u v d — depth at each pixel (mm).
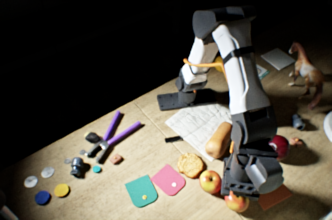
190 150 856
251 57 554
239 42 549
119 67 2348
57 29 2647
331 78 1082
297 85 1051
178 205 748
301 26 1297
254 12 557
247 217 734
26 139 1873
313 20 1332
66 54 2427
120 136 859
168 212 735
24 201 740
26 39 2537
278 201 764
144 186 774
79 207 735
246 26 555
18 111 2019
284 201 765
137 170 807
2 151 1810
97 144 836
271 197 770
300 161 846
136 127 892
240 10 561
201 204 752
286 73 1090
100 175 793
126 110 945
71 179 783
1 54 2397
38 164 808
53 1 2273
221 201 759
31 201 740
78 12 2838
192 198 761
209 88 1008
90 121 1986
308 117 955
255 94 547
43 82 2208
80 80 2236
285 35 1248
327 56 1166
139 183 779
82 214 724
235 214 738
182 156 826
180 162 813
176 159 834
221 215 735
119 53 2461
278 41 1218
